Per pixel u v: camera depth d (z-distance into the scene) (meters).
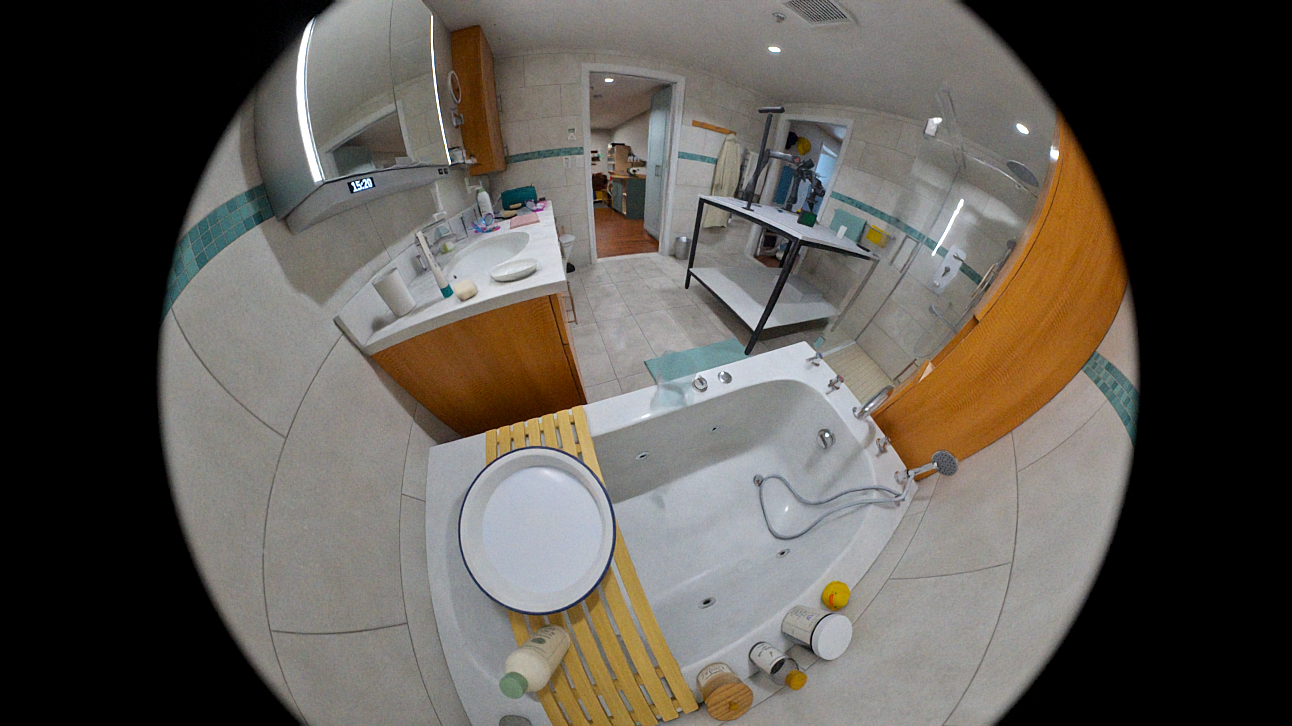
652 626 0.278
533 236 0.646
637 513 0.808
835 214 1.456
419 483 0.391
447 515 0.379
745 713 0.118
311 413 0.141
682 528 0.777
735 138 1.570
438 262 0.556
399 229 0.399
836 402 0.669
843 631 0.175
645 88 1.545
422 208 0.505
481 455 0.491
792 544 0.586
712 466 0.947
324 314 0.178
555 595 0.254
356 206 0.205
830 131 1.485
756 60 0.656
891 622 0.136
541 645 0.184
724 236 2.704
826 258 1.858
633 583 0.333
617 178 3.703
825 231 1.229
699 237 2.611
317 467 0.130
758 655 0.218
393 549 0.226
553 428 0.535
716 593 0.520
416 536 0.306
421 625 0.173
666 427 0.687
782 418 0.869
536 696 0.159
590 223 2.026
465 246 0.643
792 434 0.846
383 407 0.338
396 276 0.297
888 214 1.066
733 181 1.973
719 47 0.601
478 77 0.436
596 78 1.230
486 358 0.495
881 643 0.112
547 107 1.010
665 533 0.763
